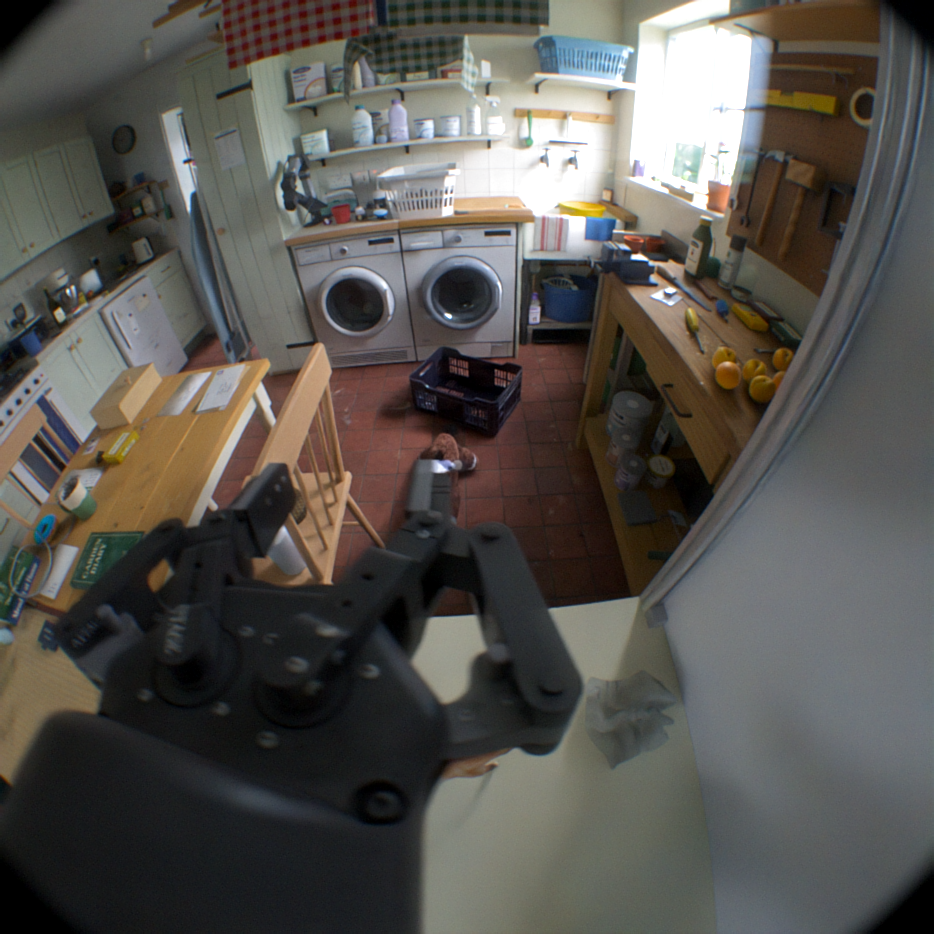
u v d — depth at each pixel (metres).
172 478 0.787
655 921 0.235
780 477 0.302
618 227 1.840
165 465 0.819
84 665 0.061
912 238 0.117
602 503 1.589
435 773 0.061
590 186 2.021
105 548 0.627
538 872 0.318
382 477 1.741
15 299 1.261
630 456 1.344
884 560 0.175
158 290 2.227
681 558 0.465
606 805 0.376
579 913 0.266
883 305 0.160
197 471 0.799
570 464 1.746
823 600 0.236
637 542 1.219
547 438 1.867
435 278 1.915
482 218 1.690
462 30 0.753
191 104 1.065
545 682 0.063
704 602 0.437
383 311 2.052
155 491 0.760
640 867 0.302
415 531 0.106
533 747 0.067
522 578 0.090
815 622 0.242
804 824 0.172
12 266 1.036
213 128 1.195
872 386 0.185
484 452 1.820
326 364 0.866
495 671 0.070
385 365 2.373
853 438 0.209
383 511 1.610
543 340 2.441
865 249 0.146
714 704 0.383
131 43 0.768
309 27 0.595
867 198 0.129
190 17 0.830
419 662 0.540
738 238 0.928
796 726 0.234
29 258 1.148
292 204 1.511
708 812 0.331
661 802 0.365
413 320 2.146
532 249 1.963
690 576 0.476
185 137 2.025
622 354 1.543
